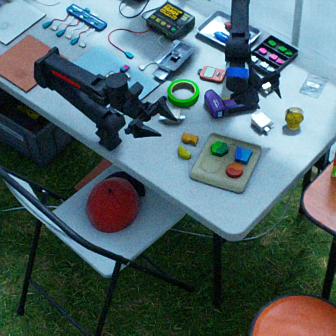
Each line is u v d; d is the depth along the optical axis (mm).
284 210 3131
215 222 2458
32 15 3041
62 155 3595
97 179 2940
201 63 2864
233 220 2460
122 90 2366
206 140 2652
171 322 3082
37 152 3489
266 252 3248
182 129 2685
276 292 3138
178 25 2927
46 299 3166
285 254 3238
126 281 3198
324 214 2458
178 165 2596
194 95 2741
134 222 2820
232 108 2691
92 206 2777
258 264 3204
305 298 2608
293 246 3259
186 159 2609
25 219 3398
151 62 2872
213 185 2536
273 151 2612
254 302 3117
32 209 2495
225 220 2461
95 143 2667
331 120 2679
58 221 2404
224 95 2767
